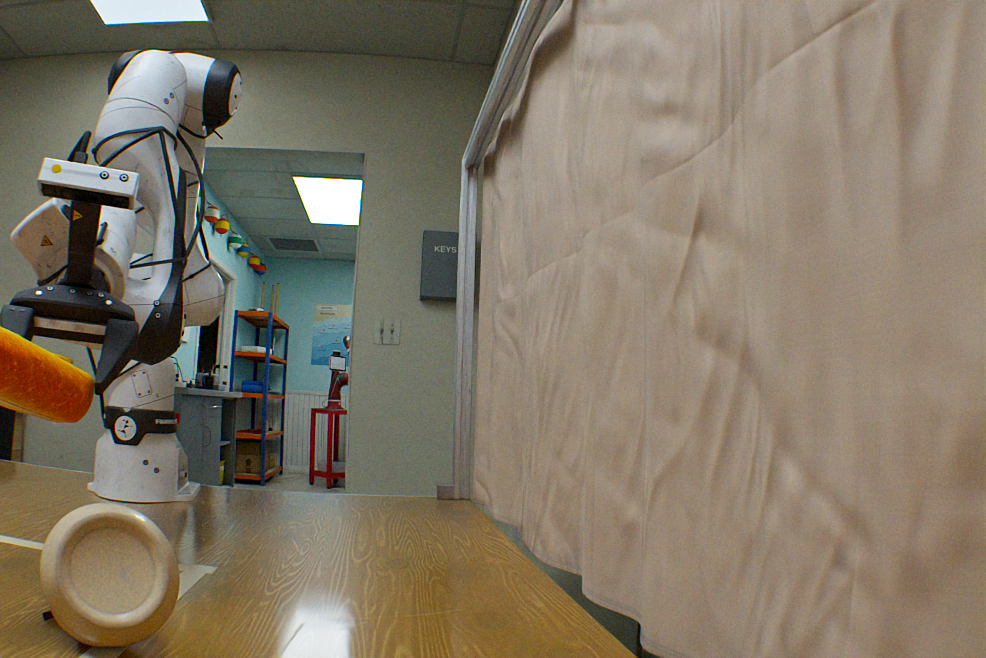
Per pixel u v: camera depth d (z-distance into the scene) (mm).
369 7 2374
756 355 285
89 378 389
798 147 239
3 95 2316
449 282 2544
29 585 338
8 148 2289
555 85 686
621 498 452
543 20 673
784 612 218
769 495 250
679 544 344
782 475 237
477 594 485
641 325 445
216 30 2441
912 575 162
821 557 204
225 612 381
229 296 5442
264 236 5923
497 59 2771
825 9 220
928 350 172
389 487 2433
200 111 773
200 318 869
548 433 626
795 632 208
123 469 736
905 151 185
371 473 2428
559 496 593
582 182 567
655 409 382
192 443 3218
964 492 152
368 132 2684
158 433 782
